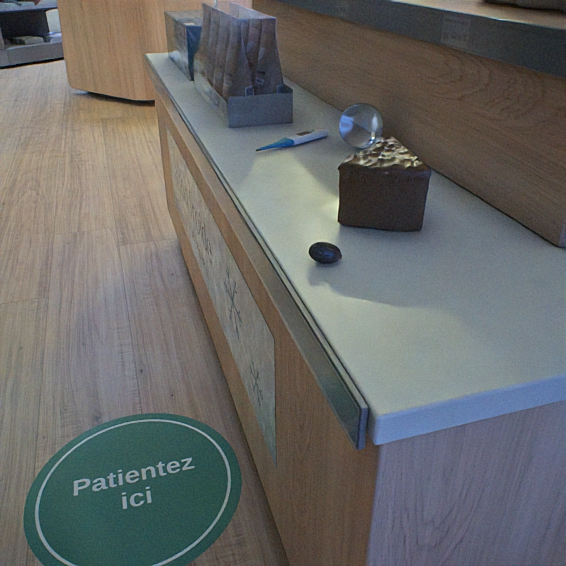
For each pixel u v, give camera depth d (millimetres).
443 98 659
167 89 1121
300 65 1103
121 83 3125
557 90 492
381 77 795
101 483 934
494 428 391
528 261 500
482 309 435
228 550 830
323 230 557
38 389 1134
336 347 395
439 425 356
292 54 1138
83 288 1469
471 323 419
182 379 1159
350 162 533
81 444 1007
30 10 4176
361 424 349
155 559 818
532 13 578
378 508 398
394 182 526
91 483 934
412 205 536
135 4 2874
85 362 1208
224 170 707
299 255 512
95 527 863
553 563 522
